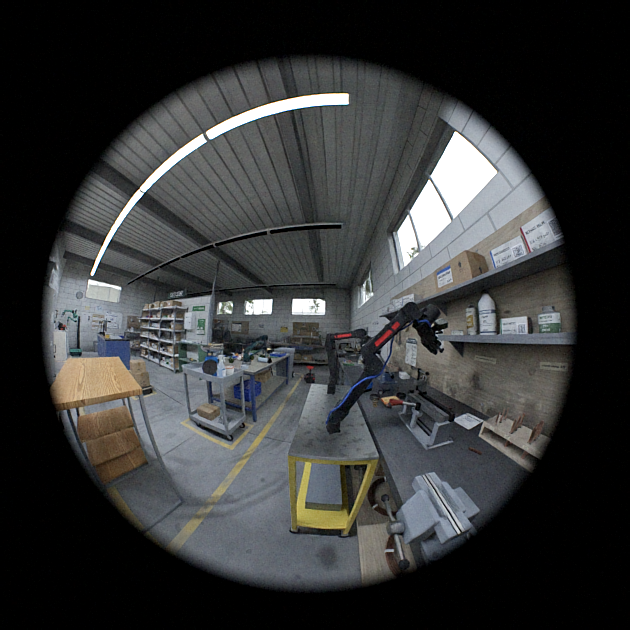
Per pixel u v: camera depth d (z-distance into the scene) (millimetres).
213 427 1152
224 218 1950
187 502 336
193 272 4110
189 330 3243
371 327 2706
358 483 635
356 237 2593
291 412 2022
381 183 1266
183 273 3864
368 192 1454
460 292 530
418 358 1090
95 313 1926
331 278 5032
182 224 1749
